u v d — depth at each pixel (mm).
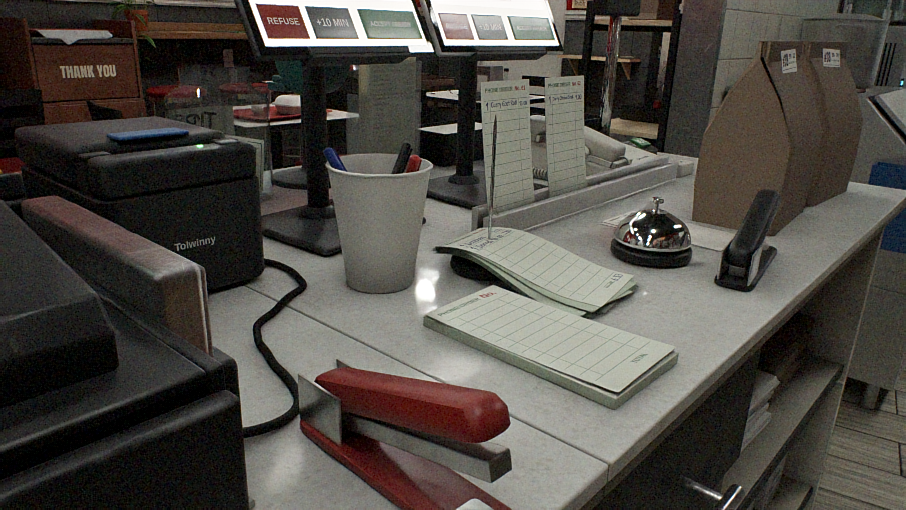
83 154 501
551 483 351
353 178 541
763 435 924
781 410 987
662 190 1001
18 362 211
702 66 2118
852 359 2140
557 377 445
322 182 761
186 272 278
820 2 2780
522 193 780
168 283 273
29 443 197
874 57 2240
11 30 3256
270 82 961
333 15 667
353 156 611
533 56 895
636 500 456
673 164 1045
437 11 790
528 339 489
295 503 330
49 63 3244
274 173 990
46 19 3645
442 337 510
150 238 516
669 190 1002
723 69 2170
